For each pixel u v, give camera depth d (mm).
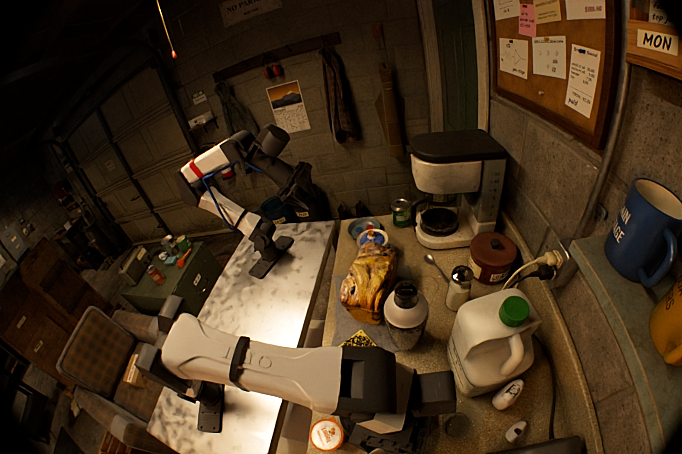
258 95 1778
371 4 1278
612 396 219
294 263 807
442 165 578
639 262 151
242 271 826
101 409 682
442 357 515
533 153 508
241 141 541
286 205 2240
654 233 128
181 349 189
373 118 1874
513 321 305
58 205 2604
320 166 2202
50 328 1225
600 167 261
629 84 159
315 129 1969
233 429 417
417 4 1129
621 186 243
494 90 599
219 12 1287
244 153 549
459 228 773
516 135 576
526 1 300
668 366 85
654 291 144
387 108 1688
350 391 205
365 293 555
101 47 848
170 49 1445
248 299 721
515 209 660
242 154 551
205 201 674
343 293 571
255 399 474
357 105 1811
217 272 1569
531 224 570
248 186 2390
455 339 426
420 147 615
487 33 545
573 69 267
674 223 105
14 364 1136
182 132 1937
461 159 561
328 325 650
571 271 377
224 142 538
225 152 557
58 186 2221
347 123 1749
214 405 456
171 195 2489
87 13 677
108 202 2629
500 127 665
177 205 2545
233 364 193
